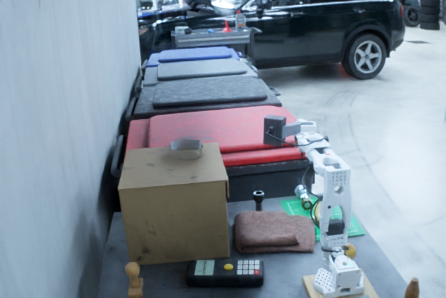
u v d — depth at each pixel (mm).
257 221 1209
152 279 1038
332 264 927
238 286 997
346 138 4254
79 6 1355
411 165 3572
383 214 2867
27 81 828
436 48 9397
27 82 828
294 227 1180
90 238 1271
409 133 4296
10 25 741
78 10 1338
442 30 12811
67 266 991
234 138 1546
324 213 932
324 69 7414
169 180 1052
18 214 724
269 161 1466
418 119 4698
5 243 651
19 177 748
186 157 1184
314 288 941
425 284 2151
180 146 1244
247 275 989
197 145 1230
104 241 1480
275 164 1475
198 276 996
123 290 1001
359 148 3993
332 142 4172
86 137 1353
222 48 3565
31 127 837
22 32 807
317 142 1049
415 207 2917
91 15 1560
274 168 1479
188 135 1600
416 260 2356
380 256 1068
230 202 1391
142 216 1052
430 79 6503
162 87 2350
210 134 1598
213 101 2067
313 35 6123
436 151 3820
